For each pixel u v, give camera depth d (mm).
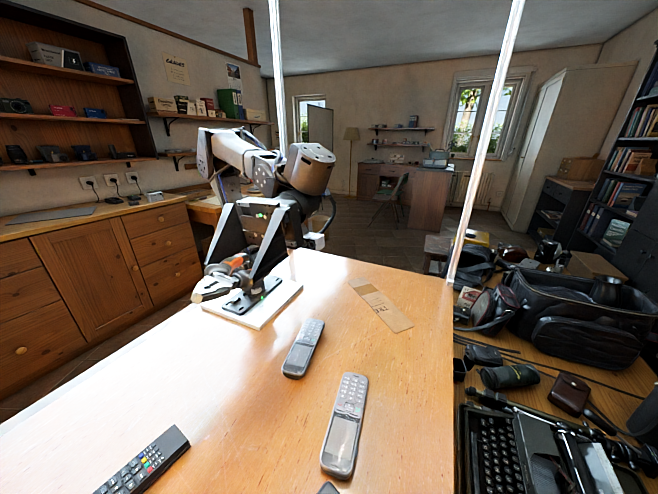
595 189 2431
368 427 395
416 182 3508
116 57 1631
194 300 227
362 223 3990
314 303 688
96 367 493
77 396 435
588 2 2434
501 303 1035
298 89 5538
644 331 885
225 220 348
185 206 1925
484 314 1068
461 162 4700
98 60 1629
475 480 581
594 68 2780
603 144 2961
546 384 877
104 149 1742
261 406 423
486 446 642
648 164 1985
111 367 490
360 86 4966
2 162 1263
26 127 1410
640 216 1771
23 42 1347
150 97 1851
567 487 557
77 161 1511
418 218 3687
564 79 2910
